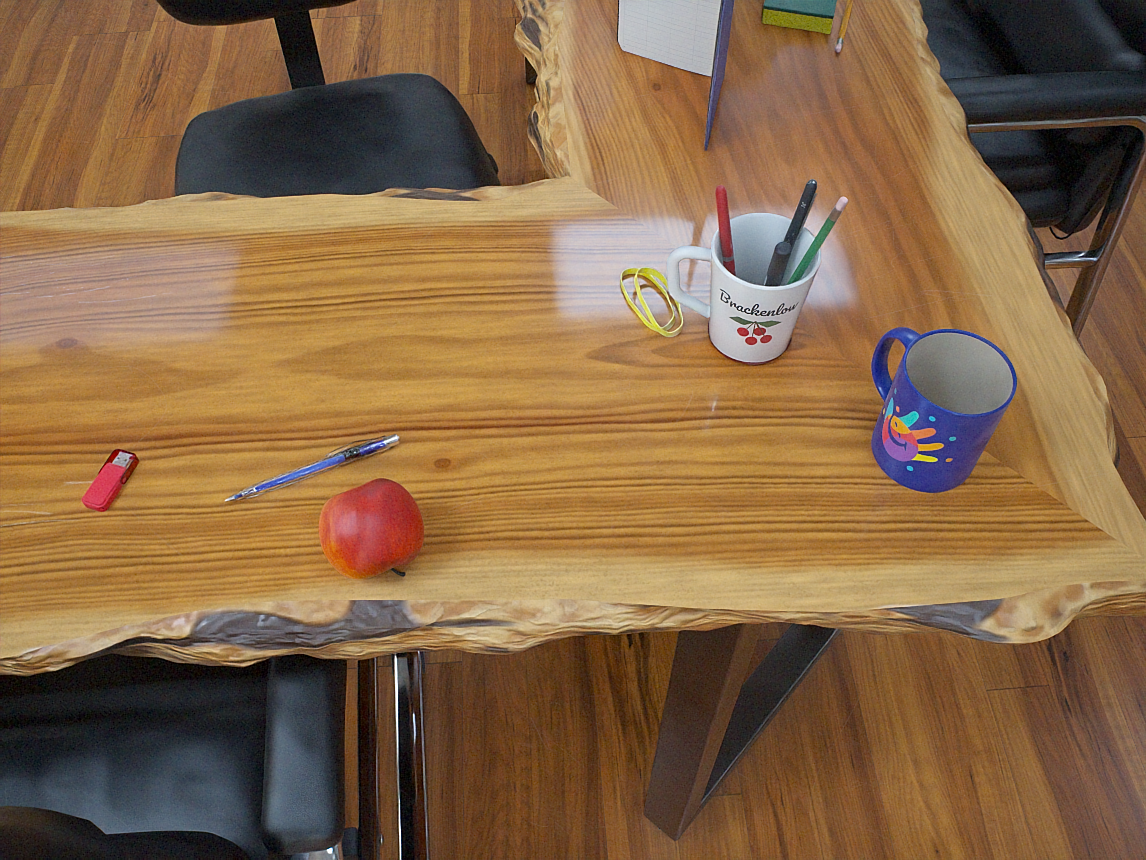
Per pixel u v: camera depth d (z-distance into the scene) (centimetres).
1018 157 141.9
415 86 160.1
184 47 244.6
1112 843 135.2
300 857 75.0
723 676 89.7
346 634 72.8
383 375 85.5
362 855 99.1
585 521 77.1
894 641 153.0
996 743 143.6
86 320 89.5
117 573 74.7
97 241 95.4
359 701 108.4
